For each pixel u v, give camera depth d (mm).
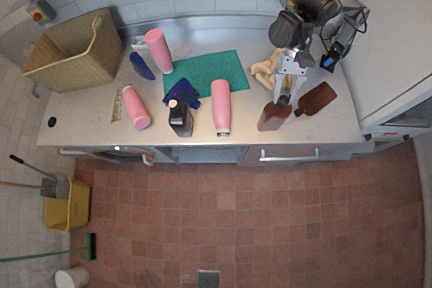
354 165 1487
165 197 1486
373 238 1270
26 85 972
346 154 1422
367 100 625
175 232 1399
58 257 1174
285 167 1519
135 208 1463
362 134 755
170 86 741
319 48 790
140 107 643
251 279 1261
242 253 1330
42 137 712
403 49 397
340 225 1340
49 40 678
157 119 704
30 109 1036
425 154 1328
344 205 1388
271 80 720
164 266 1313
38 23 581
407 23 352
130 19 759
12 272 698
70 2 582
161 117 705
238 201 1456
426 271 1044
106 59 683
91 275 1274
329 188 1442
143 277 1283
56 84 692
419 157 1412
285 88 723
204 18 777
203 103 715
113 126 705
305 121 678
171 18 777
